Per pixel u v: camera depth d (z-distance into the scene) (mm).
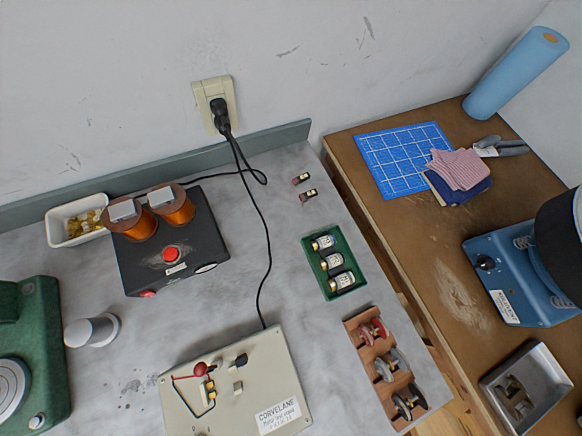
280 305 474
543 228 385
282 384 373
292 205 564
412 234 564
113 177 474
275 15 348
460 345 475
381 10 412
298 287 491
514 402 424
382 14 419
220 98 410
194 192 478
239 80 420
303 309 475
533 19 613
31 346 371
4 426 329
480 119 745
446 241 565
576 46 566
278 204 562
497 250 469
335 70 493
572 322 515
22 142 354
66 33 268
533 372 463
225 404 356
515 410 417
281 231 536
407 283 535
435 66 623
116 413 383
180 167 531
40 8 241
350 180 609
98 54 299
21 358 363
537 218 406
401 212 585
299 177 581
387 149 657
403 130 692
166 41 319
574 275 338
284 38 385
